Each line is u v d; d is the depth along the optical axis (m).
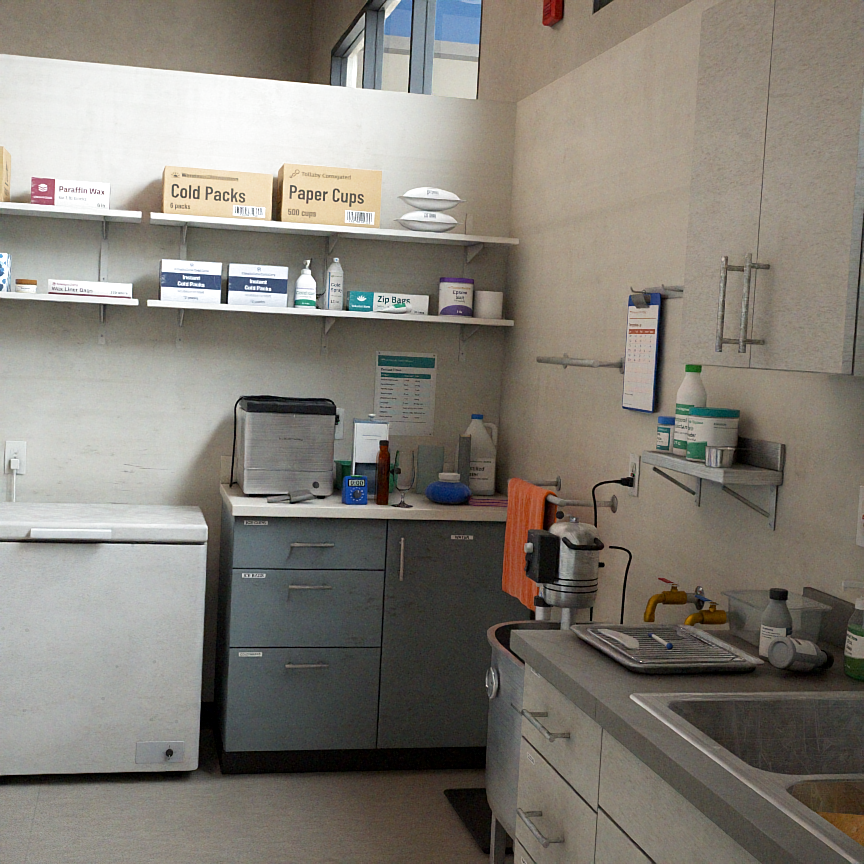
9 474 4.682
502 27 5.203
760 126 2.313
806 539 2.754
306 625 4.349
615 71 3.952
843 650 2.560
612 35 3.988
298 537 4.320
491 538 4.464
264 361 4.845
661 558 3.490
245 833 3.903
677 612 3.378
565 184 4.374
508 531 4.232
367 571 4.379
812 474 2.739
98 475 4.749
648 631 2.548
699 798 1.731
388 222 4.903
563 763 2.358
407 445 4.987
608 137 3.991
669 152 3.531
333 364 4.901
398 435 4.977
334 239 4.714
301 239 4.839
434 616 4.442
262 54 10.999
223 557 4.670
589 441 4.063
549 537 3.244
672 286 3.470
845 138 2.035
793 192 2.189
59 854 3.685
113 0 10.710
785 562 2.838
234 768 4.416
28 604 4.150
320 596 4.351
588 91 4.183
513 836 2.995
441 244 4.954
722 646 2.477
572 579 3.252
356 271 4.892
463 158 4.946
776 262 2.238
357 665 4.398
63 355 4.689
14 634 4.149
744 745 2.153
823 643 2.614
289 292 4.845
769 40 2.292
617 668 2.320
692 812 1.826
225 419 4.831
